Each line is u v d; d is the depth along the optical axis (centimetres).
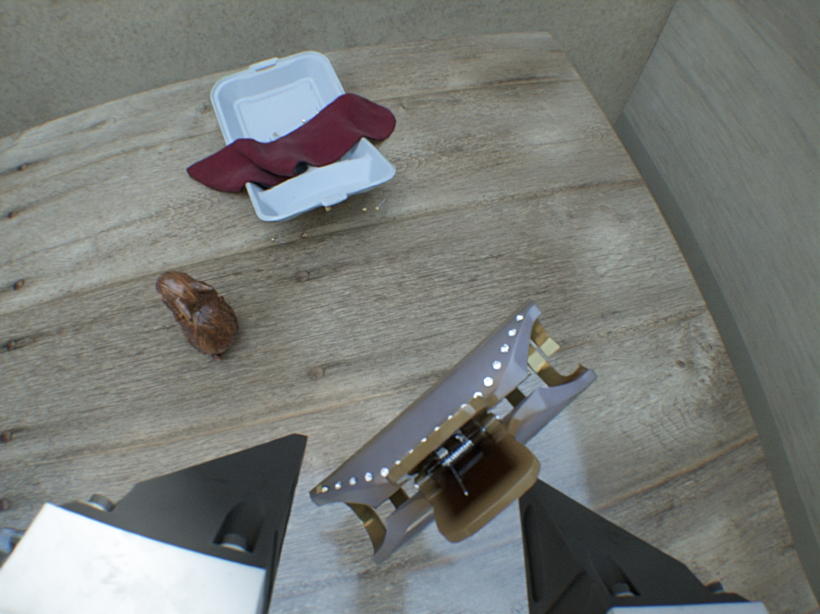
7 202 54.3
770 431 81.1
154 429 44.2
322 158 56.2
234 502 9.8
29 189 55.2
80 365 46.2
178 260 51.7
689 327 51.2
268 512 9.7
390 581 39.9
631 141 109.5
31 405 44.0
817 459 69.4
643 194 58.4
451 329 49.9
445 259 53.1
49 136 59.1
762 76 66.4
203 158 57.5
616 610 8.2
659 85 93.7
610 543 11.1
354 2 70.7
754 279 80.7
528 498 13.8
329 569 40.1
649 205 57.8
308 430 45.1
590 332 50.4
